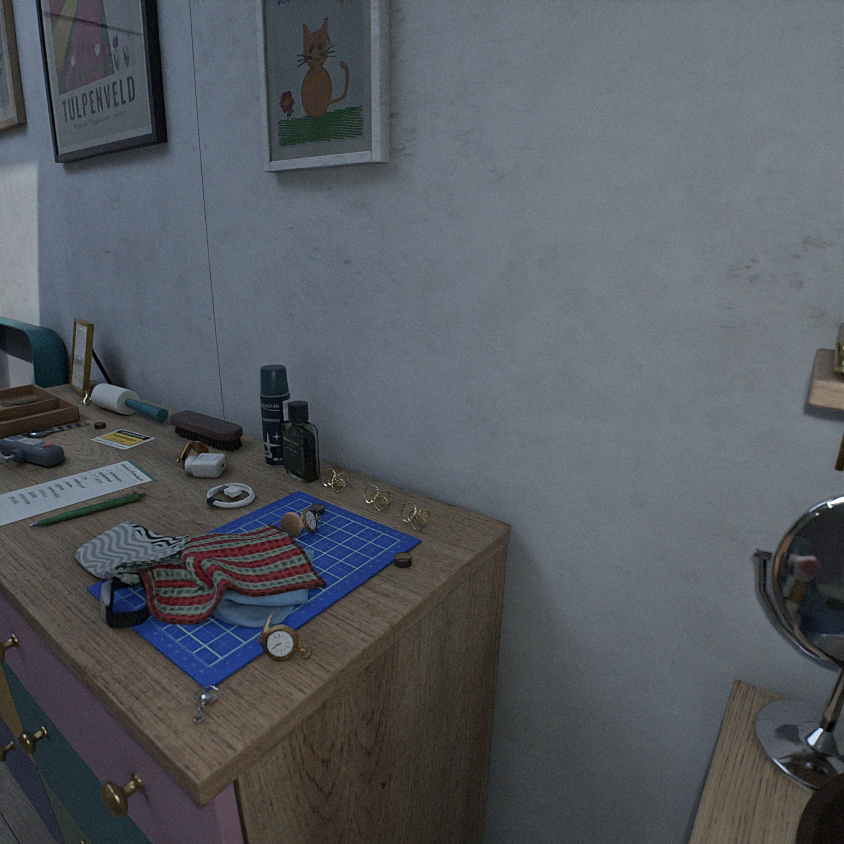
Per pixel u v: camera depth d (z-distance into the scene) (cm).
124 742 49.2
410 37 65.2
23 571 59.9
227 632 51.3
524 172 61.2
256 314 95.2
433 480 80.5
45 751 76.7
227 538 63.0
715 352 54.2
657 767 69.7
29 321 160.5
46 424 103.7
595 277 59.5
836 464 49.7
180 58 91.1
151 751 41.1
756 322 51.4
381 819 60.3
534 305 64.6
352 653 49.5
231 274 96.7
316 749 47.8
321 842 51.4
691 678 64.0
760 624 57.8
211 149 91.8
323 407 90.8
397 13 65.3
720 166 49.9
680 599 62.6
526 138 60.1
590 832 79.3
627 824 74.9
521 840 88.7
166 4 90.0
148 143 99.4
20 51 125.8
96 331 134.3
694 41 48.4
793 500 53.1
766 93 46.3
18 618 62.9
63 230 132.6
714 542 58.8
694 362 55.6
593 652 71.4
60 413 105.4
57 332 149.4
